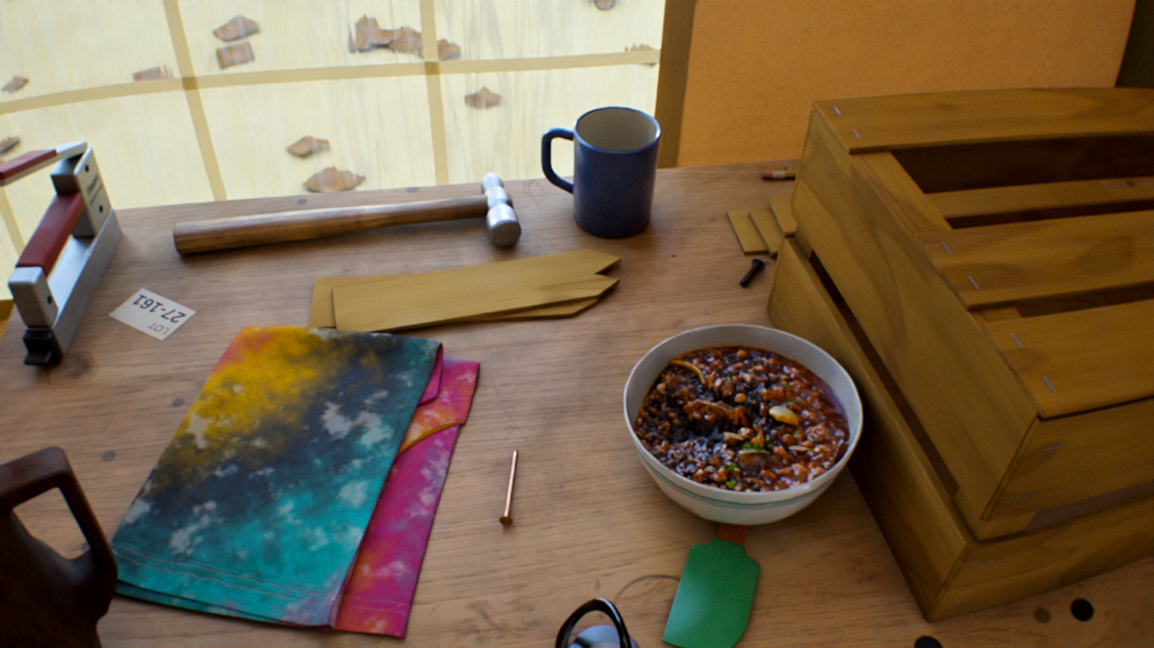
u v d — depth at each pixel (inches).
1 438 25.77
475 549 23.55
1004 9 39.80
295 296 30.73
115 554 22.58
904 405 27.55
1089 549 21.54
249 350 28.10
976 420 19.19
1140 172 29.45
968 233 20.90
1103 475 19.07
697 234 33.72
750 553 23.61
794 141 43.12
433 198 35.10
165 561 22.76
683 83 39.82
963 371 19.50
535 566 23.21
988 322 18.93
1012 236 20.86
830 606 22.51
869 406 24.02
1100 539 21.32
